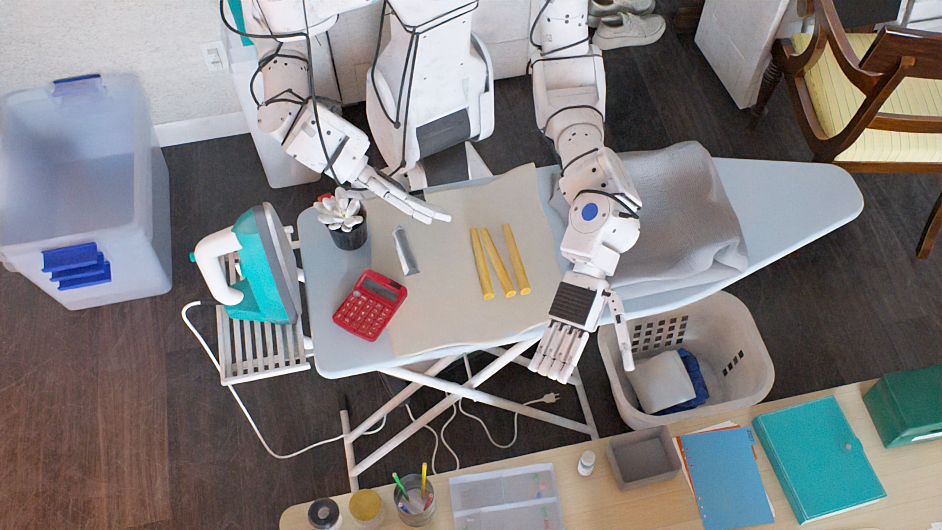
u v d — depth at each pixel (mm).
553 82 1499
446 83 1521
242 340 2443
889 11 2817
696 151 1585
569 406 2339
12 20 2310
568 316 1302
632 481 1699
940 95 2369
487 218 1577
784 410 1813
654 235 1534
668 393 2268
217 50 2543
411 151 1613
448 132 1646
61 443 2276
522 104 2935
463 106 1614
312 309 1473
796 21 3020
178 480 2223
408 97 1449
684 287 1492
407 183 2290
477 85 1577
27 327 2463
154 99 2660
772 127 2884
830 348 2438
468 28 1418
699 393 2306
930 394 1744
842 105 2353
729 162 1651
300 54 1452
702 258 1470
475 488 1760
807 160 2807
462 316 1465
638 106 2932
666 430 1765
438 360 2106
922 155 2305
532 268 1519
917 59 1900
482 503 1744
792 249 1551
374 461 2147
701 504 1742
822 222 1576
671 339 2371
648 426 2189
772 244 1549
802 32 2800
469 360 2412
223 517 2172
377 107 1578
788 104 2940
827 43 2481
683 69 3028
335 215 1487
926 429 1732
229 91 2701
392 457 2259
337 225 1475
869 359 2420
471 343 1438
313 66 2675
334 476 2232
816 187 1619
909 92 2368
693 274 1473
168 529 2156
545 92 1487
